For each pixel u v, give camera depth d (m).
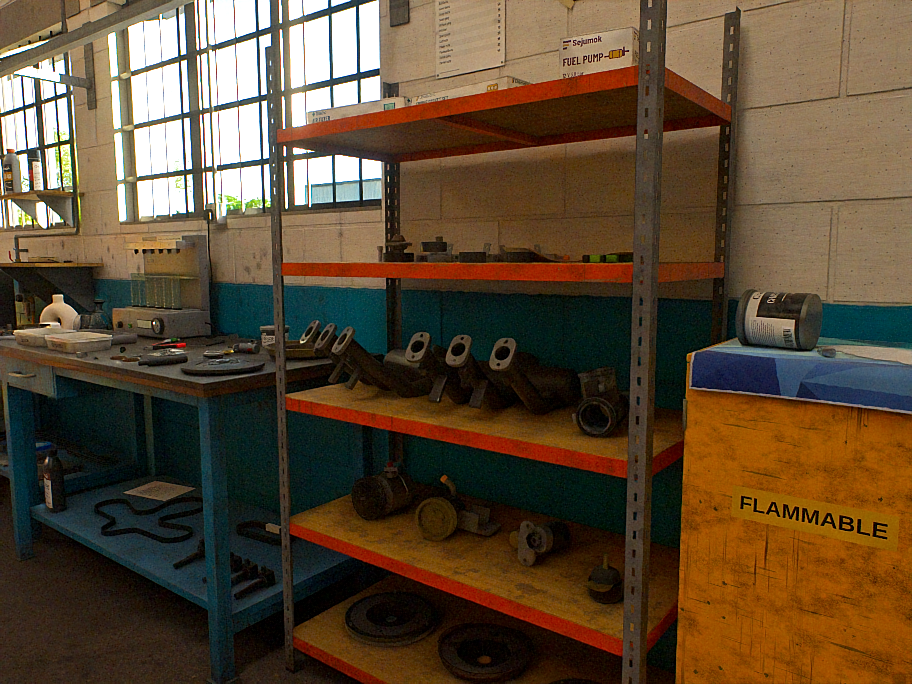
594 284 1.909
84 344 2.435
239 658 2.120
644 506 1.315
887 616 1.136
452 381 1.776
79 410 3.919
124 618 2.358
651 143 1.239
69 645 2.196
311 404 1.879
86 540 2.538
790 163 1.583
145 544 2.485
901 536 1.113
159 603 2.459
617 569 1.576
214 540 1.926
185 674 2.040
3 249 4.351
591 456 1.374
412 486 2.065
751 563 1.261
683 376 1.781
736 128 1.649
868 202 1.500
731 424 1.259
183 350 2.379
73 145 3.548
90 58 3.450
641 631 1.348
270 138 1.874
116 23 2.405
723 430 1.268
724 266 1.629
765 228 1.628
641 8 1.227
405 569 1.721
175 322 2.792
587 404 1.503
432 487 2.282
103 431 3.766
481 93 1.451
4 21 4.013
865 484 1.137
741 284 1.673
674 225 1.758
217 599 1.947
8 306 3.995
